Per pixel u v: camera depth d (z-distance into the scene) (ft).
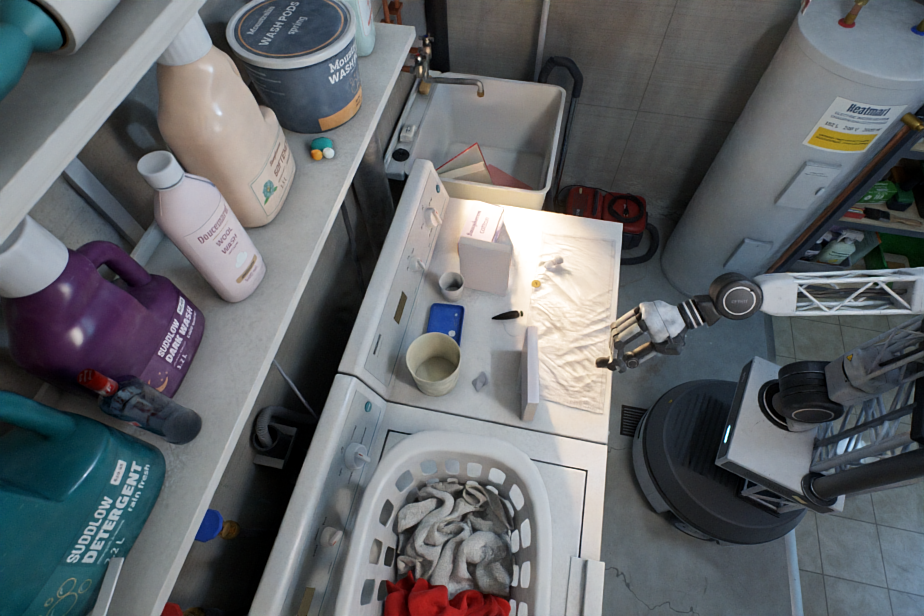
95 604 1.418
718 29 5.721
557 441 3.637
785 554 5.968
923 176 6.073
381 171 4.406
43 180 0.930
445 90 6.244
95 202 1.972
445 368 3.922
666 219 8.549
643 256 8.018
